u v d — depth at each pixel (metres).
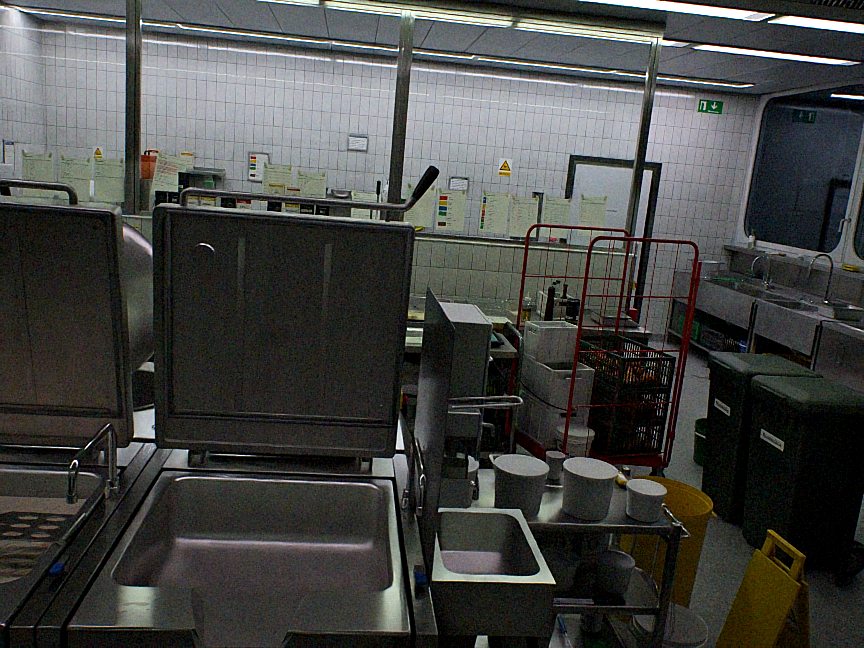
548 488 2.760
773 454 3.848
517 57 7.632
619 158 8.785
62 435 2.238
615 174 8.838
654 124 8.742
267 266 2.148
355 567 2.180
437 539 2.073
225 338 2.200
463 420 1.751
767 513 3.907
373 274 2.184
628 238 4.218
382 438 2.340
